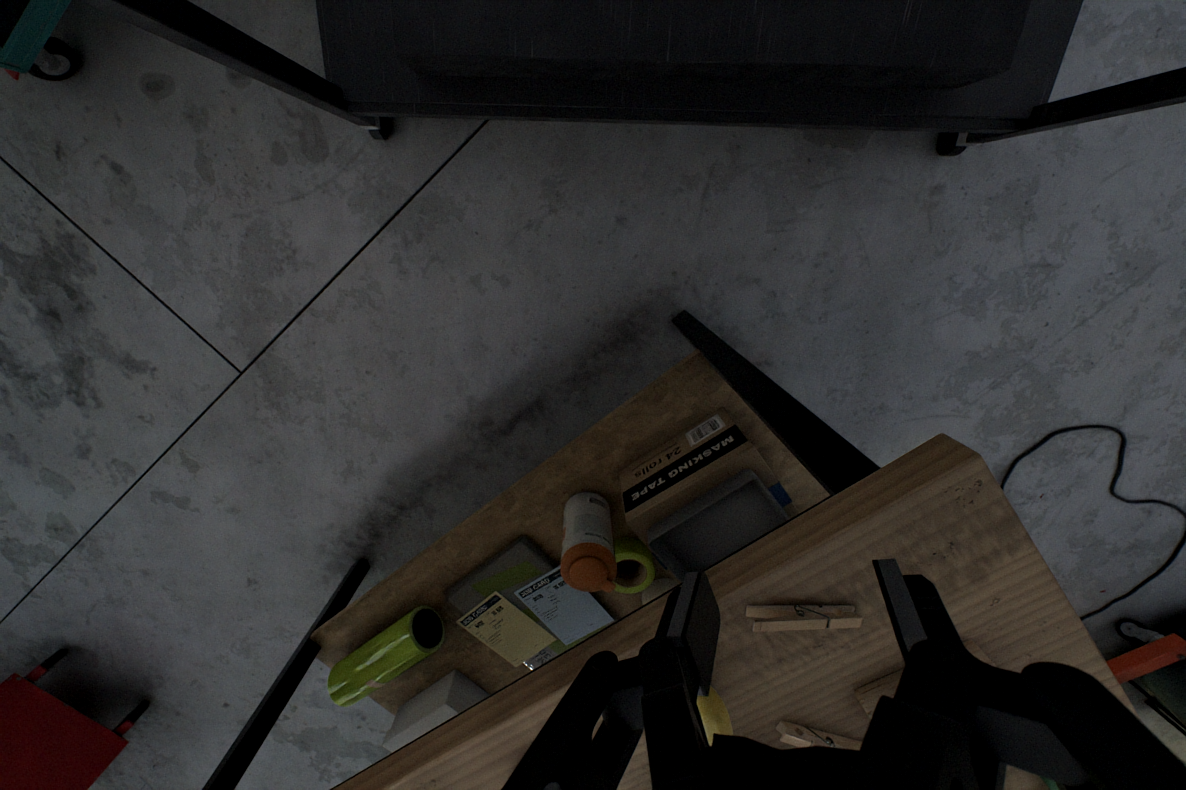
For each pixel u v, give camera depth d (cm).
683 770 9.4
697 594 15.8
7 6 82.7
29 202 107.7
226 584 147.7
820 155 98.6
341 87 78.1
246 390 123.0
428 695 115.0
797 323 111.5
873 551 32.1
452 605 107.9
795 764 9.2
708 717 32.3
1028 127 76.3
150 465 132.6
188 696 167.5
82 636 158.4
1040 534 130.3
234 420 126.4
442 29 66.3
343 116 83.3
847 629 34.7
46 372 123.2
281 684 102.3
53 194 106.9
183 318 116.5
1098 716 8.0
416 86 77.7
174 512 138.2
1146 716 154.2
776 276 107.8
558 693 38.3
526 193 103.3
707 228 104.6
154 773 184.7
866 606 33.9
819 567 32.8
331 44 75.9
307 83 68.4
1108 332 109.7
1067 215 101.0
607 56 66.7
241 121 100.1
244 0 92.4
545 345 115.7
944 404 117.6
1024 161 97.6
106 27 94.8
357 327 115.7
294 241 108.8
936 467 30.6
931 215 102.0
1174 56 90.3
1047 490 125.3
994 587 32.8
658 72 71.7
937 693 9.4
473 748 41.1
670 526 73.3
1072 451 120.9
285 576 145.6
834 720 38.3
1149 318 108.2
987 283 106.7
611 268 108.4
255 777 183.3
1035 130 76.9
